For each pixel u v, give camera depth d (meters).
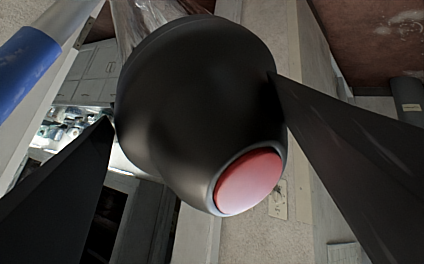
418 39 1.873
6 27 0.535
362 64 2.344
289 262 0.773
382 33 1.903
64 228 0.071
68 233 0.072
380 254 0.052
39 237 0.063
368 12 1.743
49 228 0.066
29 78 0.128
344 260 0.978
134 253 1.738
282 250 0.798
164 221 1.927
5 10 0.541
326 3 1.756
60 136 3.353
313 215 0.813
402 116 2.221
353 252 1.123
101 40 3.190
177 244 0.930
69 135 3.067
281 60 1.191
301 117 0.070
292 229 0.813
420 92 2.240
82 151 0.084
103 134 0.097
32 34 0.135
